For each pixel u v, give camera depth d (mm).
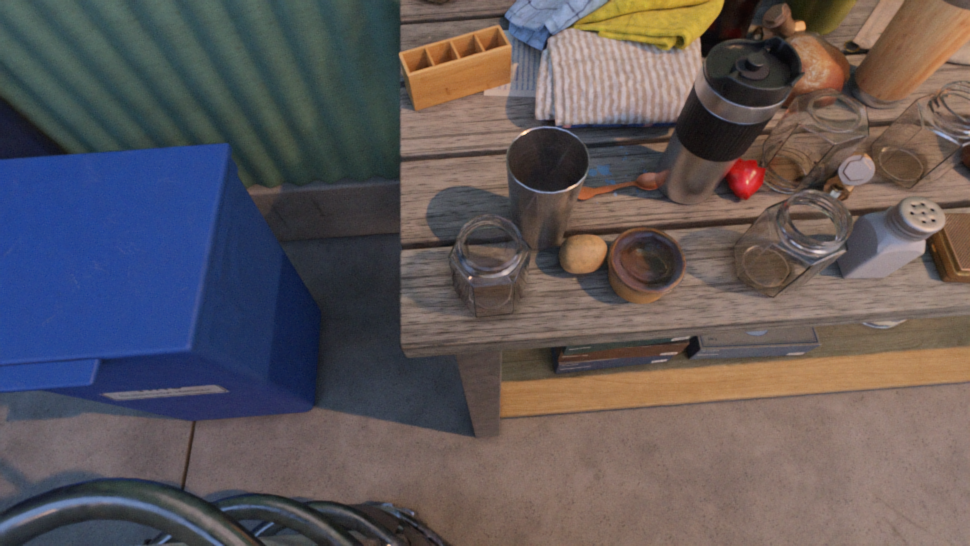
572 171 514
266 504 506
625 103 591
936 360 1059
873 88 628
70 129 1083
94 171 835
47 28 873
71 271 754
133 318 718
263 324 987
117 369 797
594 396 1046
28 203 810
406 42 722
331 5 860
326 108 1069
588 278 553
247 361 904
